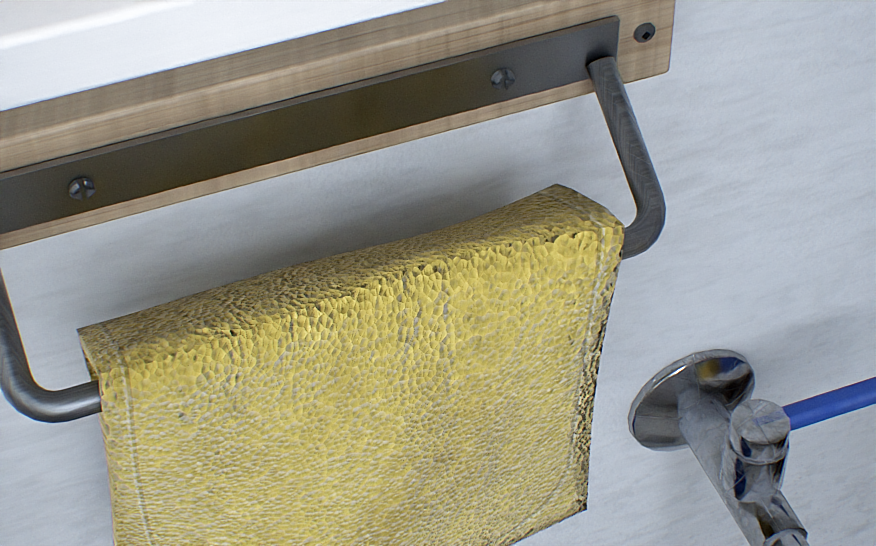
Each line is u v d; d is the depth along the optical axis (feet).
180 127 1.890
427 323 1.880
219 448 1.883
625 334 2.506
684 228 2.399
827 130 2.371
